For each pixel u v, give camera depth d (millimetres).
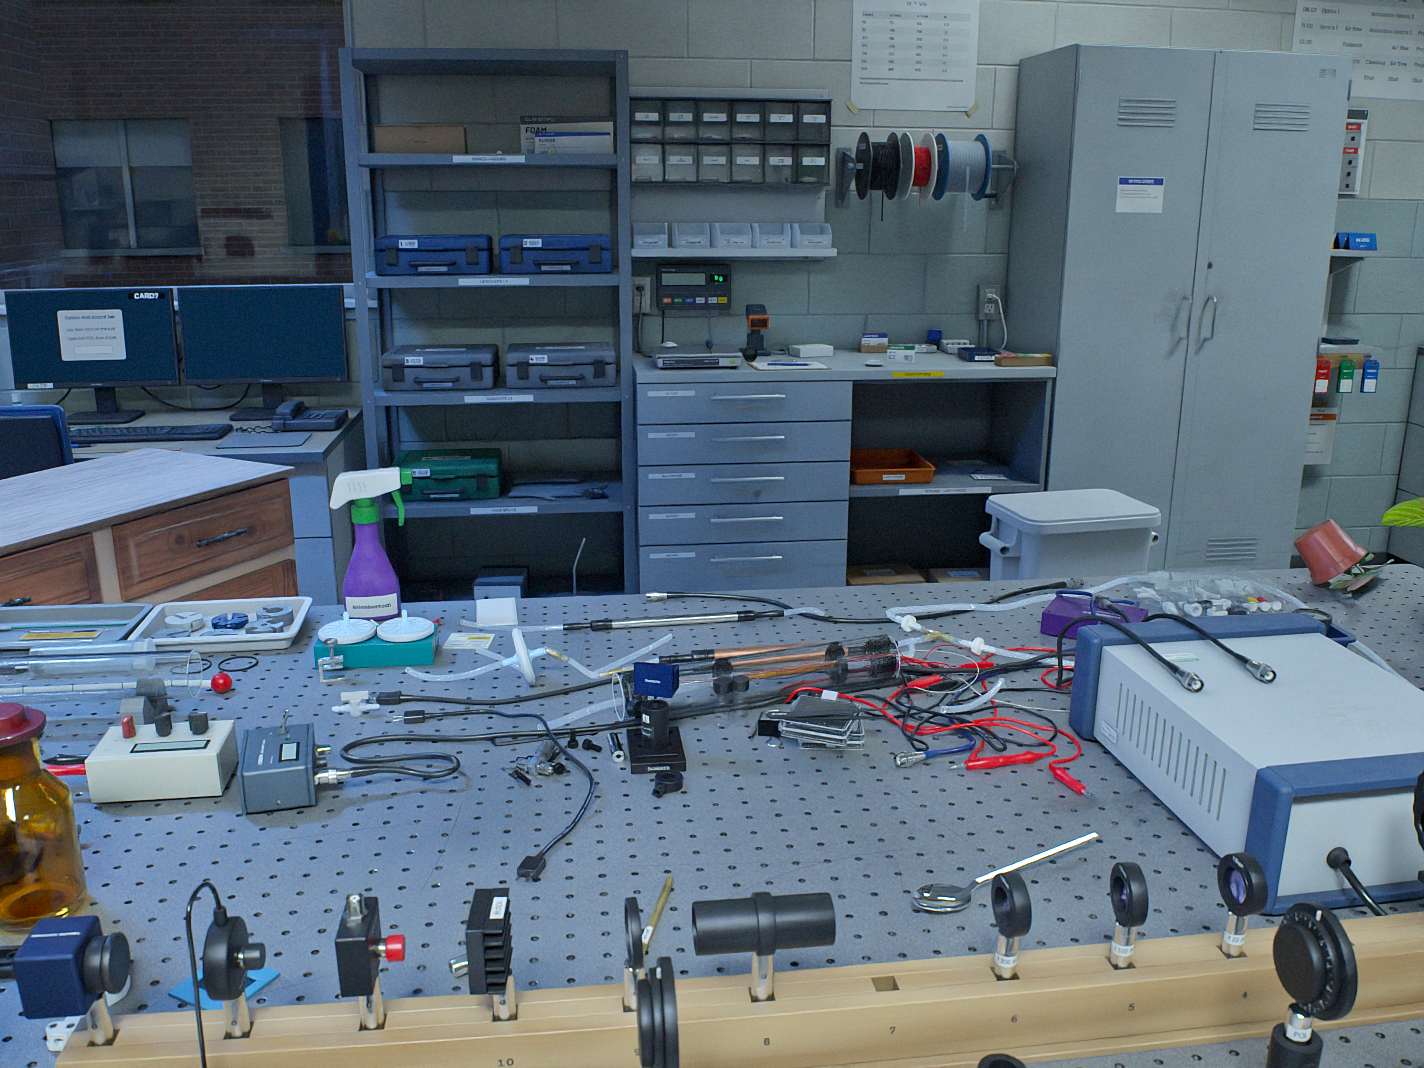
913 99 3838
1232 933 722
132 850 925
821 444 3599
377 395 3444
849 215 3915
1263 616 1145
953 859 922
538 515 4054
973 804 1007
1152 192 3534
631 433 3556
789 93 3771
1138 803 1007
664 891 868
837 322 4006
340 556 3371
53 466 2976
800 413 3565
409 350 3595
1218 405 3746
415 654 1298
